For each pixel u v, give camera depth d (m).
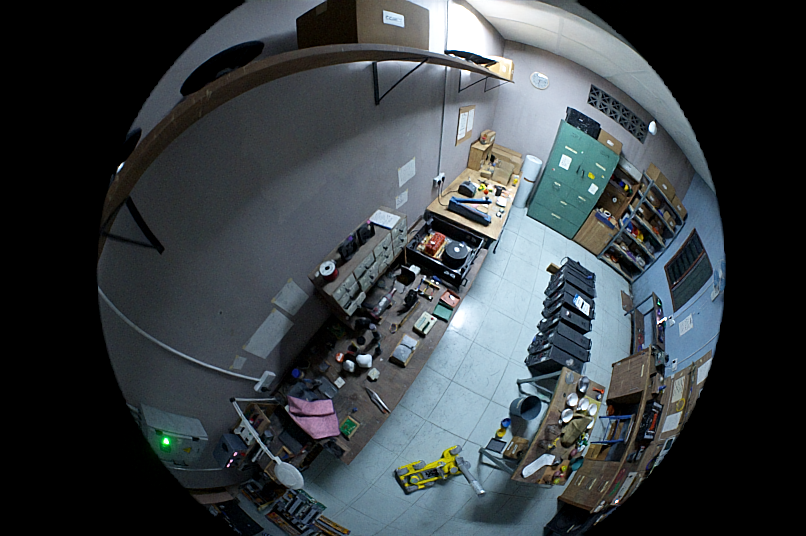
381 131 0.932
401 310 1.456
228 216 0.478
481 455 1.320
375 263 1.045
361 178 1.019
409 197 1.606
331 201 0.920
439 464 1.187
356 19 0.172
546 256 2.729
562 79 1.301
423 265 1.669
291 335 1.067
